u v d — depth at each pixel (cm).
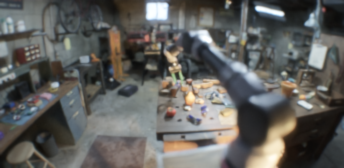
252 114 30.7
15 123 75.4
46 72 156.1
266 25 533.3
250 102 31.4
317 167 120.0
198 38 57.3
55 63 155.8
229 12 502.6
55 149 134.0
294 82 149.1
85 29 280.3
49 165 118.1
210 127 78.7
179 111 93.8
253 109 30.6
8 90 101.6
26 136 121.8
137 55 529.5
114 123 209.6
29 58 119.4
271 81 152.9
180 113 91.6
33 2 126.1
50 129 143.5
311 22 107.3
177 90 123.0
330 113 92.6
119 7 457.2
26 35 124.8
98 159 142.5
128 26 486.5
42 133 131.4
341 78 106.6
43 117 136.2
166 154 45.7
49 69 155.3
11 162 69.1
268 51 522.1
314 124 101.6
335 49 109.9
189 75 289.7
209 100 108.9
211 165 41.4
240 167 33.7
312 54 143.9
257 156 30.3
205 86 130.6
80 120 172.5
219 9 496.0
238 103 36.5
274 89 131.7
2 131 63.9
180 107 98.5
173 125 79.9
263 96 32.9
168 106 99.2
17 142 105.8
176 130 75.9
